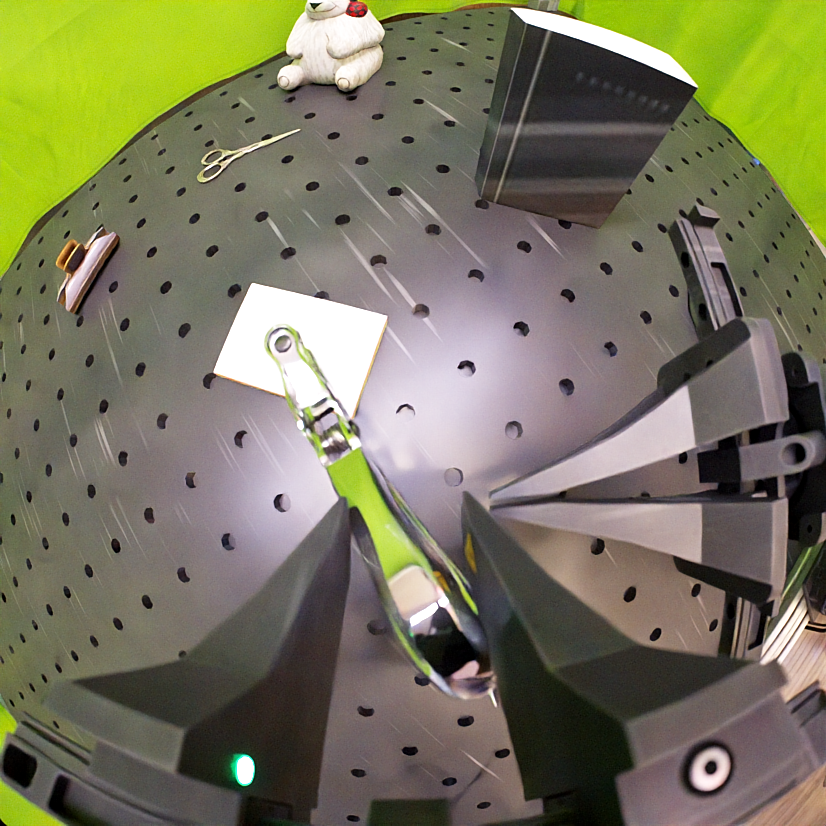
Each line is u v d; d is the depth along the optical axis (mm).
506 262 283
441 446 256
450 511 249
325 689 69
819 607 198
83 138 247
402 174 298
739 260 302
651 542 82
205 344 264
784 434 82
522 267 283
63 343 262
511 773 208
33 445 242
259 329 259
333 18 240
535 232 290
